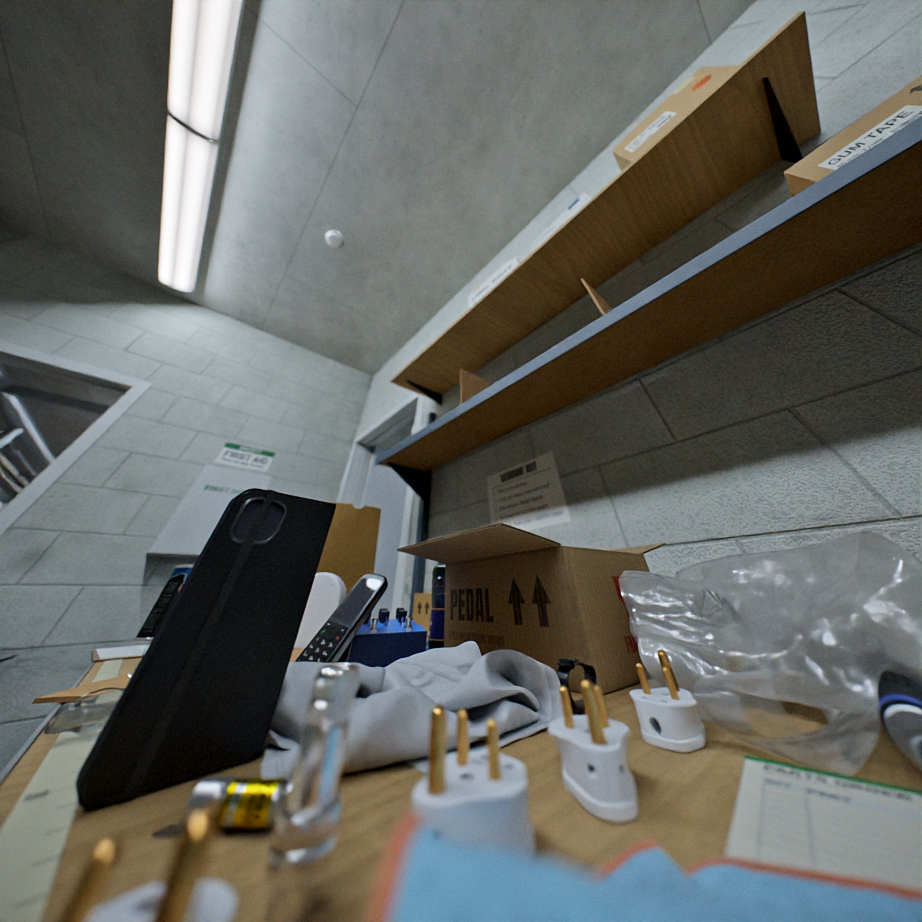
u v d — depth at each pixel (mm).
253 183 1591
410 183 1606
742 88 652
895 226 459
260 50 1208
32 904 89
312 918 84
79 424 3660
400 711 169
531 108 1368
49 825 122
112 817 127
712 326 625
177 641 169
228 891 68
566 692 159
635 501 654
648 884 81
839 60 766
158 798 138
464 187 1627
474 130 1429
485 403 856
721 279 531
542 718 214
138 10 1121
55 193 1611
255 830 118
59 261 1812
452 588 456
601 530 679
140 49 1199
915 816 106
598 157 1511
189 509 1492
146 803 135
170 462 1646
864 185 412
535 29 1178
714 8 1144
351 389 2732
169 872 53
